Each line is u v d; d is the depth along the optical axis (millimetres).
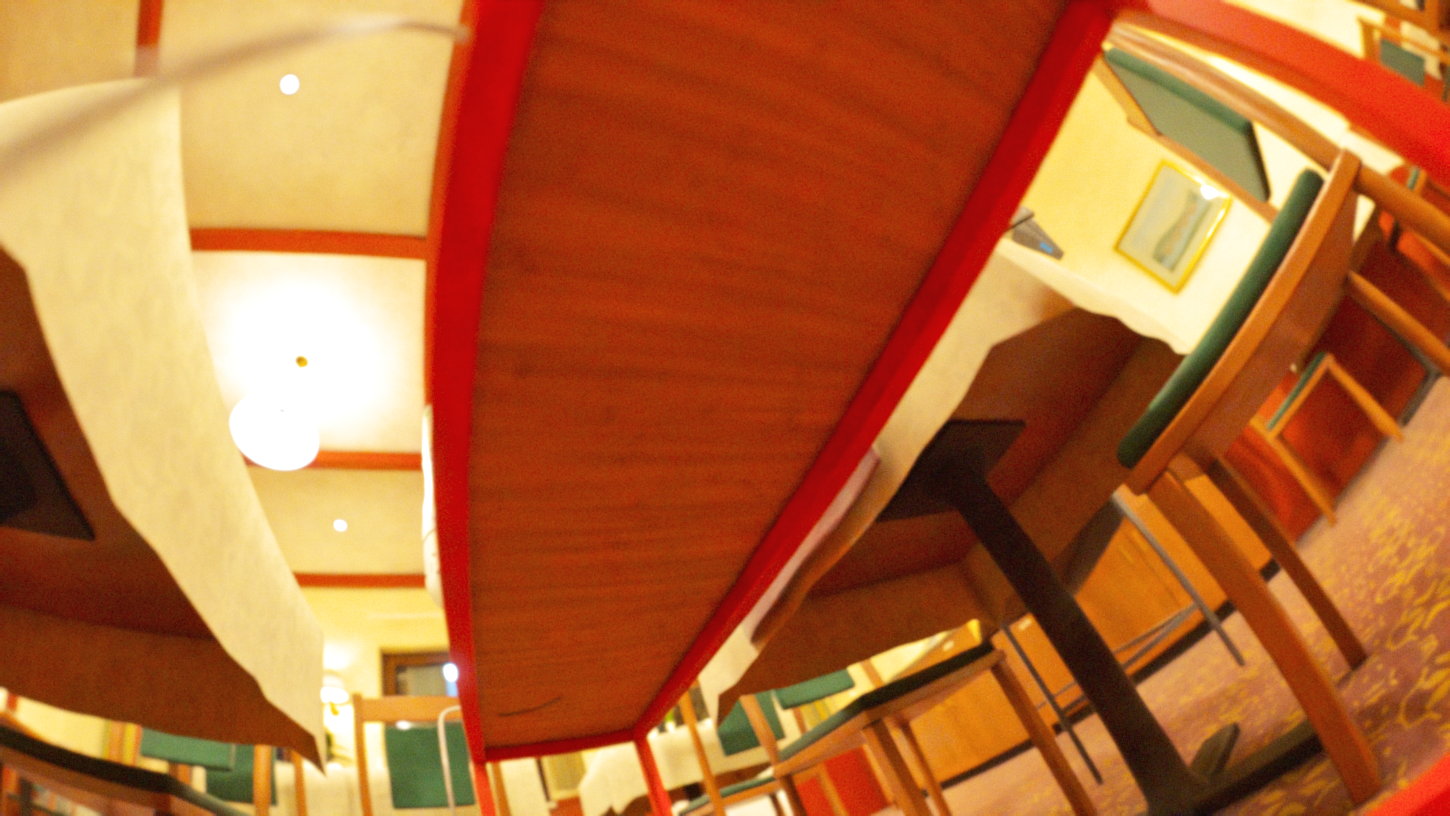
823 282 337
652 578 515
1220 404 359
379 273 2245
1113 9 214
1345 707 195
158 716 383
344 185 1895
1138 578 1830
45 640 298
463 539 339
